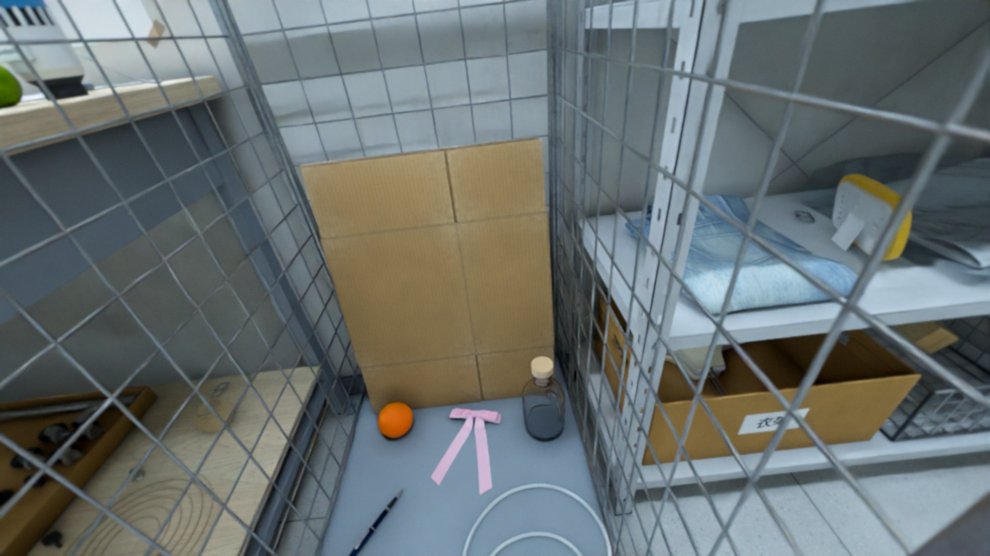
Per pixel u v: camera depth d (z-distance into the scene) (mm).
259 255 829
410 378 919
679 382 958
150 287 956
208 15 657
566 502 738
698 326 556
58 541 703
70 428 920
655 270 478
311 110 695
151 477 793
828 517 799
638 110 786
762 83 770
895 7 710
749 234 220
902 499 813
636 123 800
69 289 946
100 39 399
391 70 720
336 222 765
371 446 883
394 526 733
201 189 673
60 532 716
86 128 374
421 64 663
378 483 808
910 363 940
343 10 664
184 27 665
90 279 933
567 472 786
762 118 809
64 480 322
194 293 973
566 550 671
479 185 747
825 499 828
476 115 773
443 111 765
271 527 757
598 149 826
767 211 825
